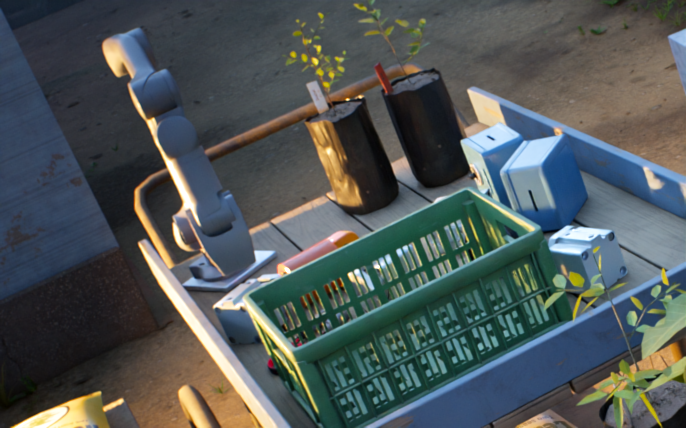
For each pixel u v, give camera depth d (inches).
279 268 109.58
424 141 121.14
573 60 246.89
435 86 120.14
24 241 194.01
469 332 90.47
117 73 111.10
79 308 198.42
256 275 118.88
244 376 95.52
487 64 260.84
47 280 196.00
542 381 87.39
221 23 358.37
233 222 106.22
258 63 313.14
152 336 201.79
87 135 306.51
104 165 283.16
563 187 107.47
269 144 261.16
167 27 375.16
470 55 268.98
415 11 309.00
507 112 125.49
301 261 108.85
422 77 122.09
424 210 99.45
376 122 252.49
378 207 122.66
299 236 123.41
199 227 105.77
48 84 361.27
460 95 251.01
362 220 121.92
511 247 89.94
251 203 236.76
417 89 119.31
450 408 85.57
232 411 174.61
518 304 91.23
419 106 119.96
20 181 191.77
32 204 193.12
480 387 85.94
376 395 89.53
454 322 99.23
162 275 116.71
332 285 109.79
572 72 241.89
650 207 105.93
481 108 131.37
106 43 109.58
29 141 190.85
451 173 122.48
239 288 107.82
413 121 120.51
